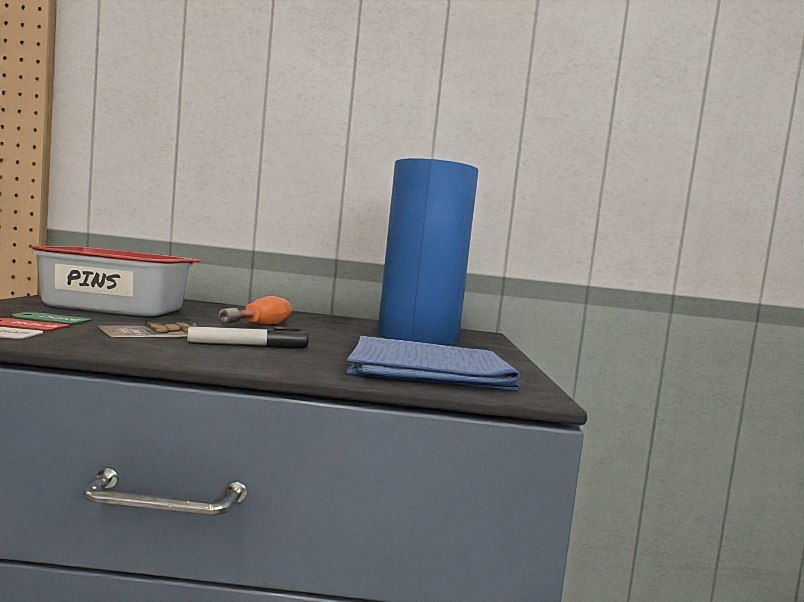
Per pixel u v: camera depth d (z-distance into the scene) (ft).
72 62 3.015
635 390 3.096
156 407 1.600
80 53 3.010
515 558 1.612
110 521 1.634
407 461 1.595
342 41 2.968
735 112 2.949
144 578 1.654
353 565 1.627
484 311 3.078
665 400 3.097
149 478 1.619
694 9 2.908
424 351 2.031
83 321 2.117
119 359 1.615
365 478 1.602
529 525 1.602
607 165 2.991
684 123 2.961
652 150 2.978
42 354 1.598
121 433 1.609
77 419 1.609
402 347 2.065
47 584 1.657
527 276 3.055
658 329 3.062
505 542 1.609
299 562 1.630
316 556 1.627
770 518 3.141
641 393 3.097
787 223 2.994
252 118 3.017
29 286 3.062
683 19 2.914
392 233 2.454
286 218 3.061
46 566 1.662
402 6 2.944
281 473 1.608
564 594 3.213
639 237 3.020
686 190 2.992
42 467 1.625
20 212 3.027
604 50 2.938
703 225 3.006
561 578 1.614
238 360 1.757
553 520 1.599
